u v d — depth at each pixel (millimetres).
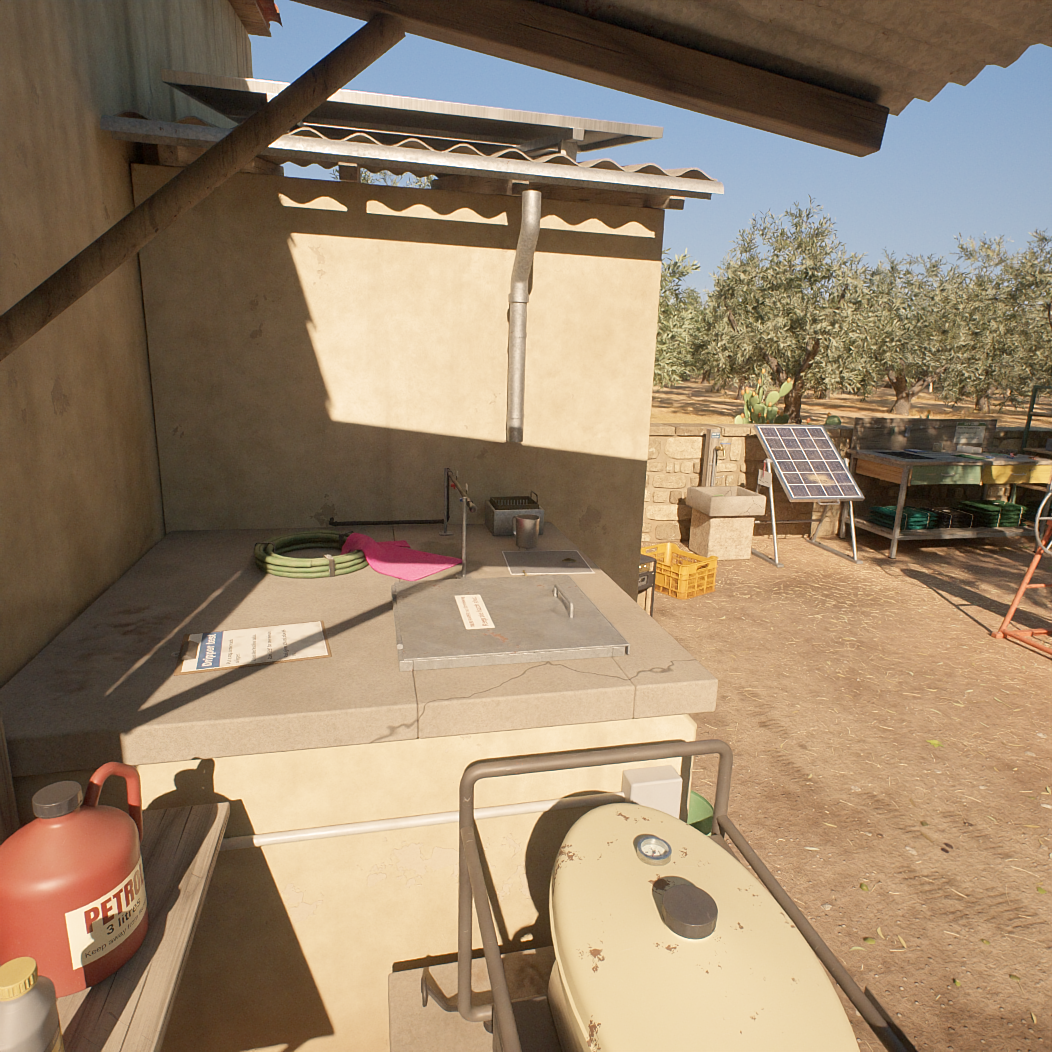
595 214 2669
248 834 1381
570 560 2355
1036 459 6245
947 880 2281
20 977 708
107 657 1534
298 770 1373
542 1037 1185
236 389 2525
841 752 3013
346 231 2485
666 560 5404
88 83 1968
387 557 2313
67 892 863
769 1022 808
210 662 1516
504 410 2768
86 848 894
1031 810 2660
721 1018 808
